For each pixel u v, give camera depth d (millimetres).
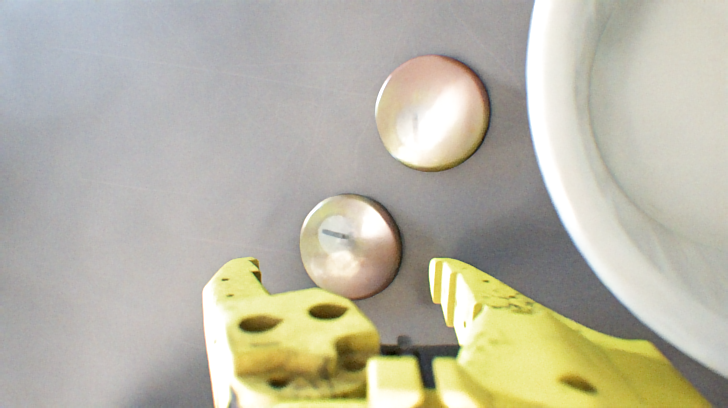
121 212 208
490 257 167
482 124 160
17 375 233
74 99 209
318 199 182
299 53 179
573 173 83
